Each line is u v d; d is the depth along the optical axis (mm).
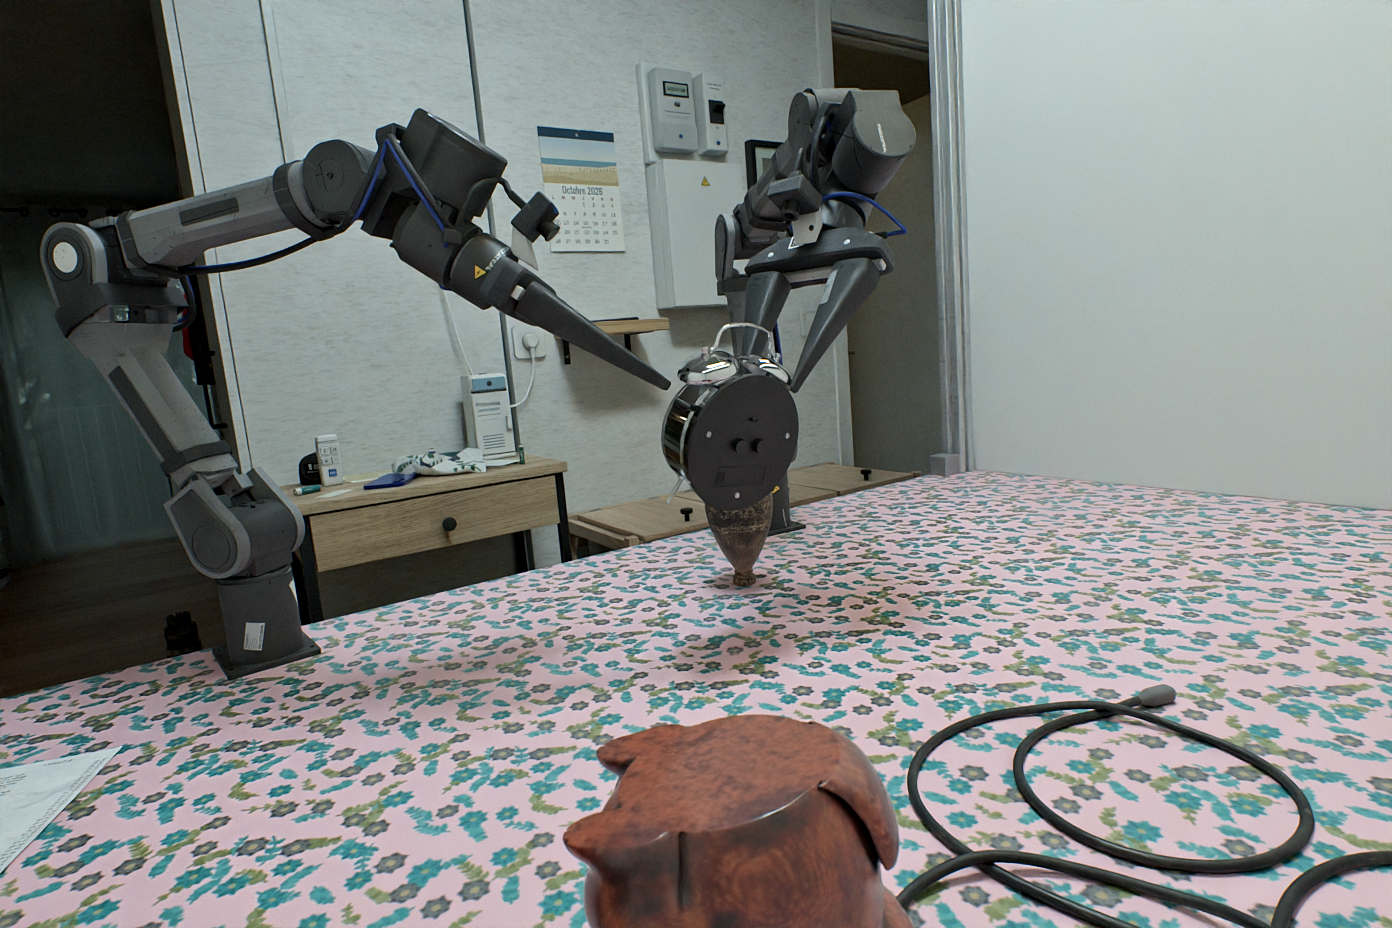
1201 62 1017
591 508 2027
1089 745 473
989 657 610
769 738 240
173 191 5359
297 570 1647
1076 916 337
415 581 1820
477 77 1781
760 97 2223
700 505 1947
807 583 834
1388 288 895
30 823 484
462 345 1837
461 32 1779
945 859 383
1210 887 350
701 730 256
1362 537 833
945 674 587
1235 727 480
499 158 610
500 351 1889
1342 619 626
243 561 691
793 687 586
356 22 1658
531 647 714
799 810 203
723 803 210
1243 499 1036
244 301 1584
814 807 205
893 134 665
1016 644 631
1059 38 1166
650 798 220
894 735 504
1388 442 916
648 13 2005
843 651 646
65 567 5086
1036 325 1266
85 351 703
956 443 1386
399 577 1799
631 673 637
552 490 1633
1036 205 1236
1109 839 387
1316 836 377
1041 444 1291
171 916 388
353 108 1668
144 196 5429
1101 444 1206
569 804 457
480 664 683
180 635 2390
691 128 2013
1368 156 893
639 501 2067
